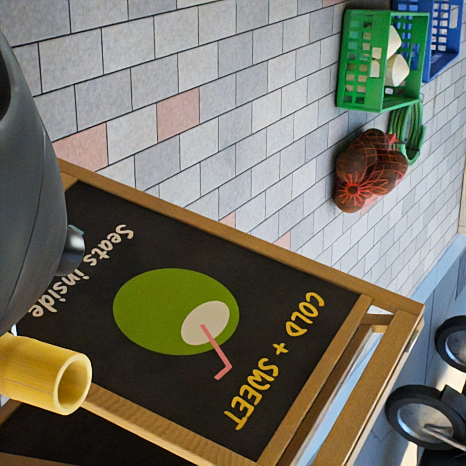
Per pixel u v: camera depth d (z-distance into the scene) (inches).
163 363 47.51
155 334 49.15
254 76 96.79
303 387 46.92
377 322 54.42
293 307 52.08
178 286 52.49
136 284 52.26
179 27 81.05
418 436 177.51
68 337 48.32
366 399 46.67
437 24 150.44
